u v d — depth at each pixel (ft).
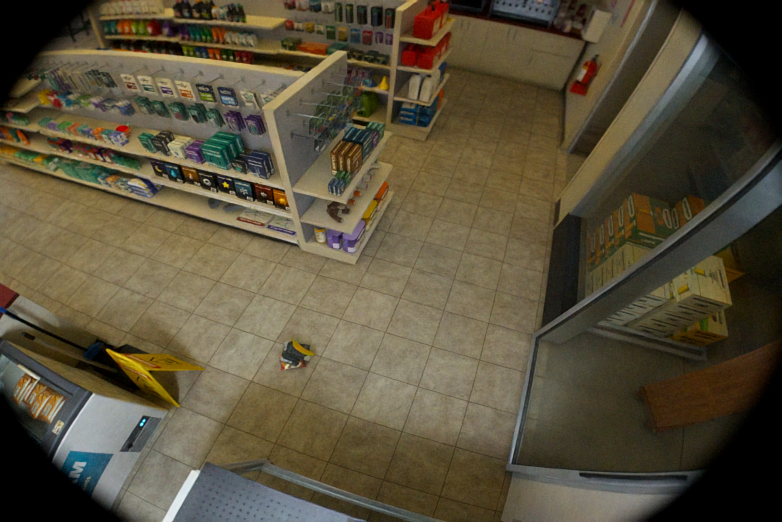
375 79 11.773
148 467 5.766
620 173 7.568
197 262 8.690
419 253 9.246
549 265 9.203
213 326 7.663
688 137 6.395
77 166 9.270
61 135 8.328
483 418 6.761
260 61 12.510
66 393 4.138
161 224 9.391
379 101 12.907
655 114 6.161
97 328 7.404
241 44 11.251
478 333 7.916
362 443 6.370
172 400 6.266
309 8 10.443
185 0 11.106
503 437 6.539
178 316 7.751
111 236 9.040
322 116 5.637
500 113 13.909
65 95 7.633
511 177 11.398
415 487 5.922
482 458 6.282
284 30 11.368
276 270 8.676
